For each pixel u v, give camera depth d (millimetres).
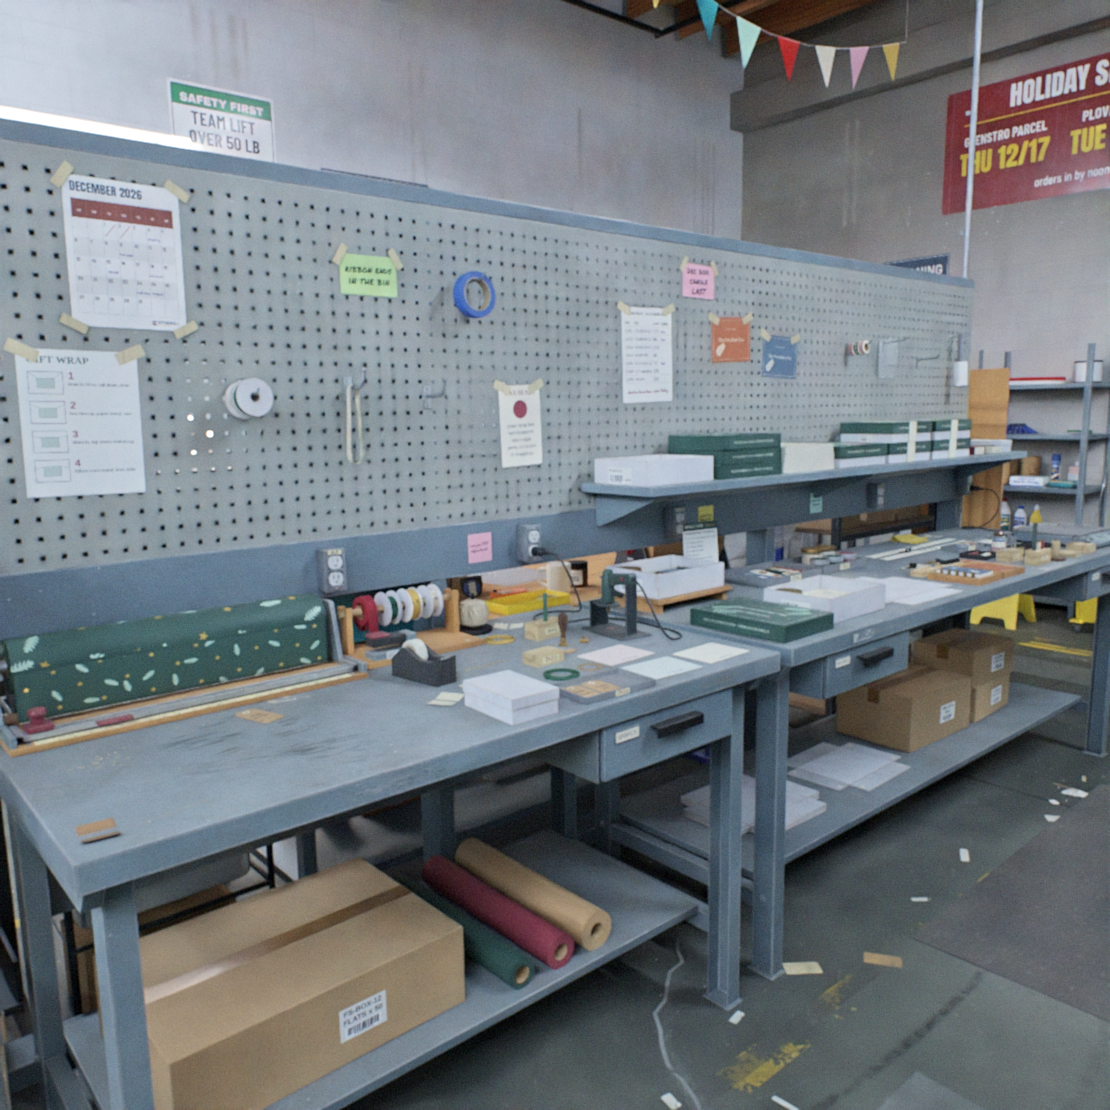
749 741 3476
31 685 1658
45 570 1795
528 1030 2205
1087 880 2840
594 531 2744
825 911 2702
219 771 1475
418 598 2214
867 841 3131
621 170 7413
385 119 6021
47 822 1299
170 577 1951
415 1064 1773
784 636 2207
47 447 1772
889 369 3716
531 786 3038
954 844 3099
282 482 2193
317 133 5733
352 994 1746
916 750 3297
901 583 2908
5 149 1676
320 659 2029
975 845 3089
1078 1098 1961
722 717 2033
